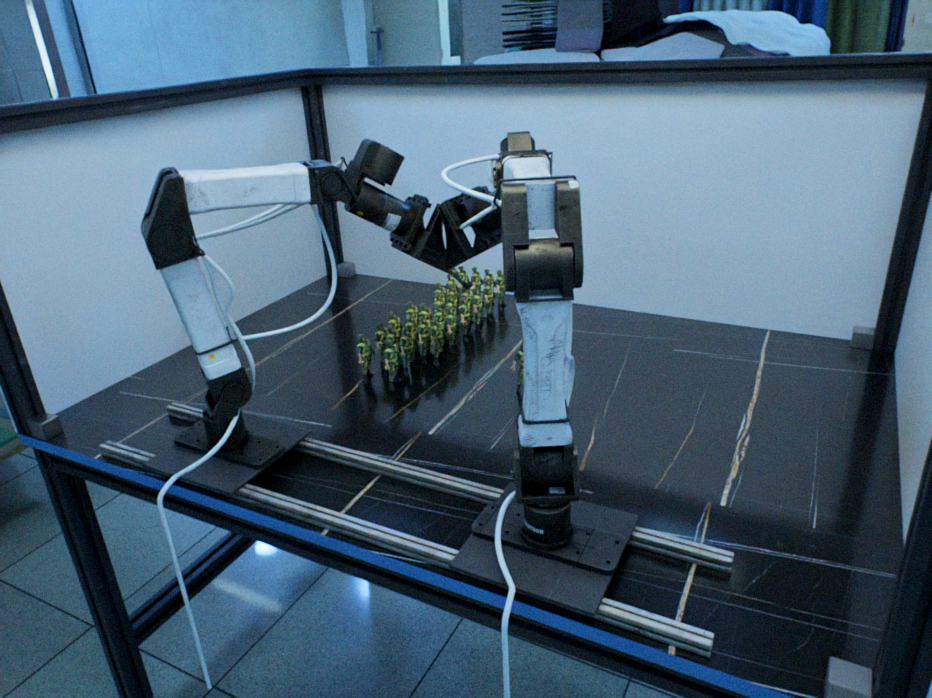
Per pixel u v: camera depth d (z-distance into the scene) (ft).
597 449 3.930
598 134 5.260
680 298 5.459
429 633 5.971
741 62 4.535
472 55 9.692
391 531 3.288
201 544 7.150
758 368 4.697
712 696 2.711
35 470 8.534
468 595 3.078
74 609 6.446
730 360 4.820
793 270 5.002
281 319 5.898
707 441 3.949
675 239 5.299
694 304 5.426
